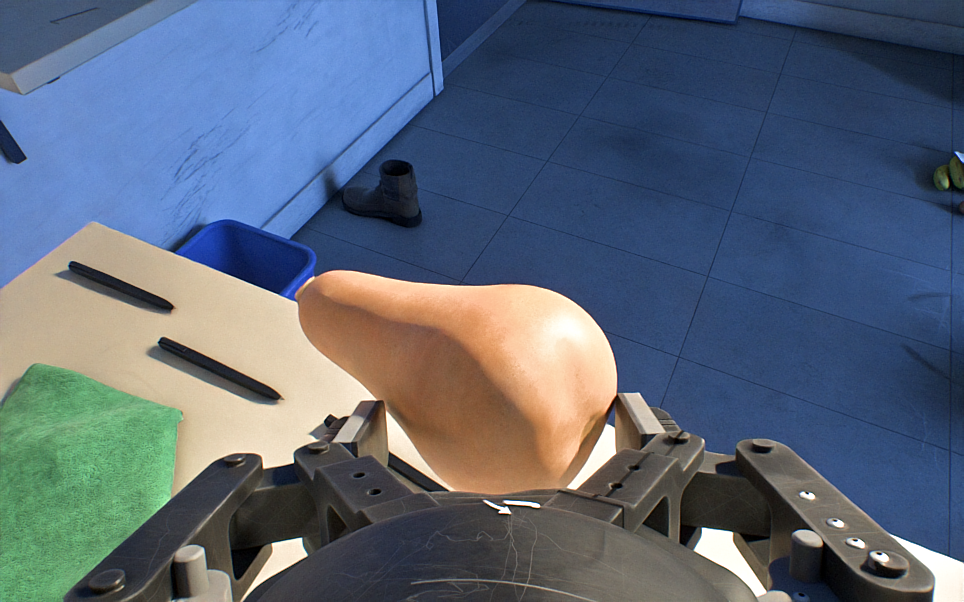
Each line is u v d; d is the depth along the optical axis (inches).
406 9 78.97
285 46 62.19
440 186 77.74
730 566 16.40
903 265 67.59
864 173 78.35
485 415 6.49
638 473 4.84
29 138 43.05
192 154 56.09
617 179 78.17
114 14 33.77
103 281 23.23
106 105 47.31
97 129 47.27
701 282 66.35
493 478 6.72
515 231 72.06
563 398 6.72
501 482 6.74
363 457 5.31
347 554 2.61
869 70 95.16
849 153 81.17
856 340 60.93
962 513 49.35
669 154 81.50
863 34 101.81
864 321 62.50
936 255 68.53
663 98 90.56
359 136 78.35
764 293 65.19
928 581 3.71
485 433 6.52
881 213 73.28
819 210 73.78
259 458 5.84
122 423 18.51
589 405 6.96
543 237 71.32
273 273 60.48
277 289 61.90
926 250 69.07
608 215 73.68
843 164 79.63
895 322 62.35
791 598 4.05
